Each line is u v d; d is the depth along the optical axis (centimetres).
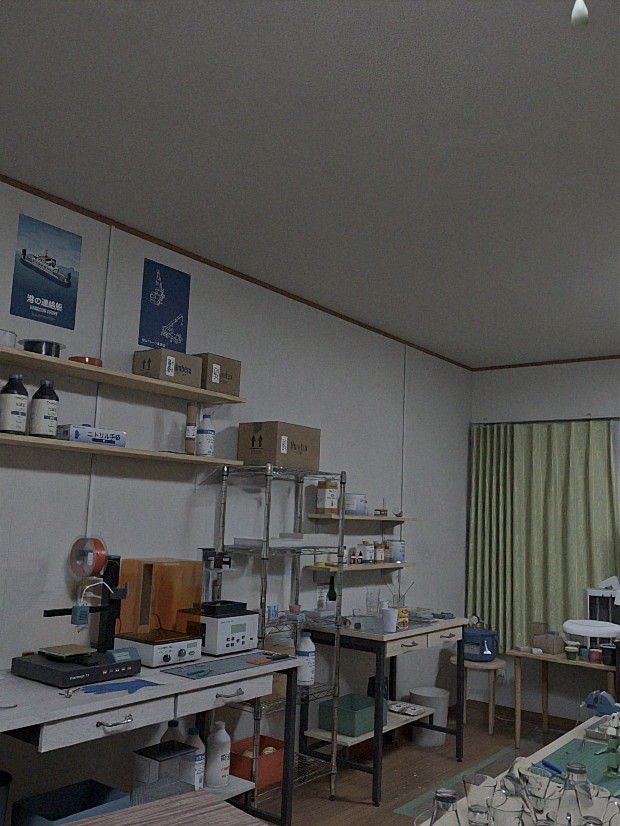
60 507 266.8
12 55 186.4
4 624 247.6
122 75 193.1
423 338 462.9
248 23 170.5
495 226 282.2
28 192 262.7
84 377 272.0
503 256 313.8
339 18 167.5
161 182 255.8
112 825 176.7
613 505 466.7
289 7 164.5
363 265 332.3
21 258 259.5
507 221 277.0
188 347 321.1
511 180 243.6
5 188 256.2
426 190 253.6
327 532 394.7
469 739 441.4
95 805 254.1
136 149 232.8
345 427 413.3
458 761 399.7
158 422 305.4
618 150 221.3
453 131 214.3
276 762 314.8
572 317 402.3
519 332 438.7
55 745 200.9
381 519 406.3
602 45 173.2
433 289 363.0
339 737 354.2
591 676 469.7
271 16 167.7
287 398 373.7
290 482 372.1
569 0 158.7
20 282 258.7
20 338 257.7
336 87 194.6
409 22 167.9
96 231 285.7
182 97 202.3
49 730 199.7
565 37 170.9
